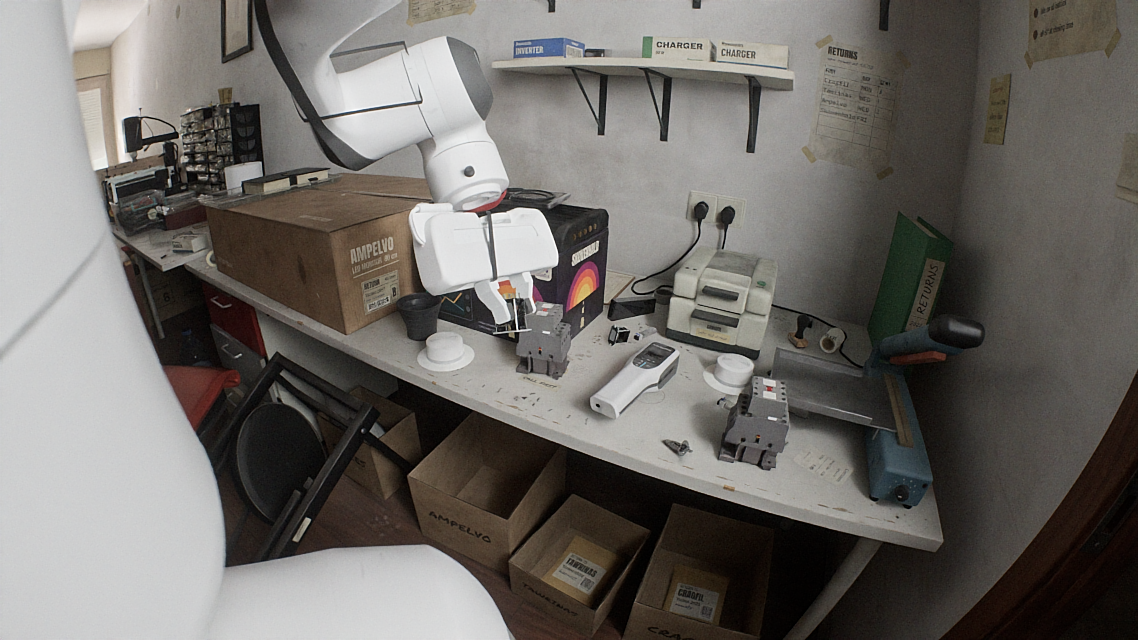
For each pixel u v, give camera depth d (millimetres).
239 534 1106
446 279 407
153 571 52
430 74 366
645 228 1249
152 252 1373
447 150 455
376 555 162
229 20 1823
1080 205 345
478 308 917
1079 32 286
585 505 1246
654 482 1508
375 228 897
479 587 172
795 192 1021
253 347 1281
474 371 803
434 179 466
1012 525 375
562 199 936
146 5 2464
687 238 1202
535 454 1426
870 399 618
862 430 655
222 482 1302
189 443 80
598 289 993
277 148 1954
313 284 897
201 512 74
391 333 917
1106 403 258
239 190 1751
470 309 929
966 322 415
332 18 209
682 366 843
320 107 312
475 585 170
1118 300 261
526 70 1080
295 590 131
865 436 618
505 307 471
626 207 1252
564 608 976
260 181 1138
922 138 817
